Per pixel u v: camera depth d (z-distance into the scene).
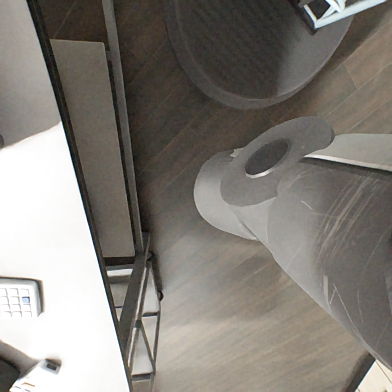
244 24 0.672
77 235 0.392
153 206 1.292
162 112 1.056
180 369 2.156
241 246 1.475
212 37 0.682
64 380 0.607
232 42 0.689
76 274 0.435
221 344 2.002
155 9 0.879
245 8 0.655
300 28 0.686
